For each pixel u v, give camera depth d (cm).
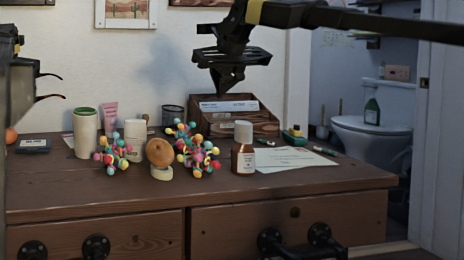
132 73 95.6
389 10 222.9
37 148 75.5
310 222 58.8
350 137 197.9
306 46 102.6
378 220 61.2
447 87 121.9
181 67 97.9
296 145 78.1
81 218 52.5
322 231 58.4
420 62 130.8
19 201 53.4
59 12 91.1
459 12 118.1
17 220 50.6
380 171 63.6
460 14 117.9
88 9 92.3
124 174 63.4
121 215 53.2
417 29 25.5
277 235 57.2
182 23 97.1
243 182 59.5
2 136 19.3
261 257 57.6
